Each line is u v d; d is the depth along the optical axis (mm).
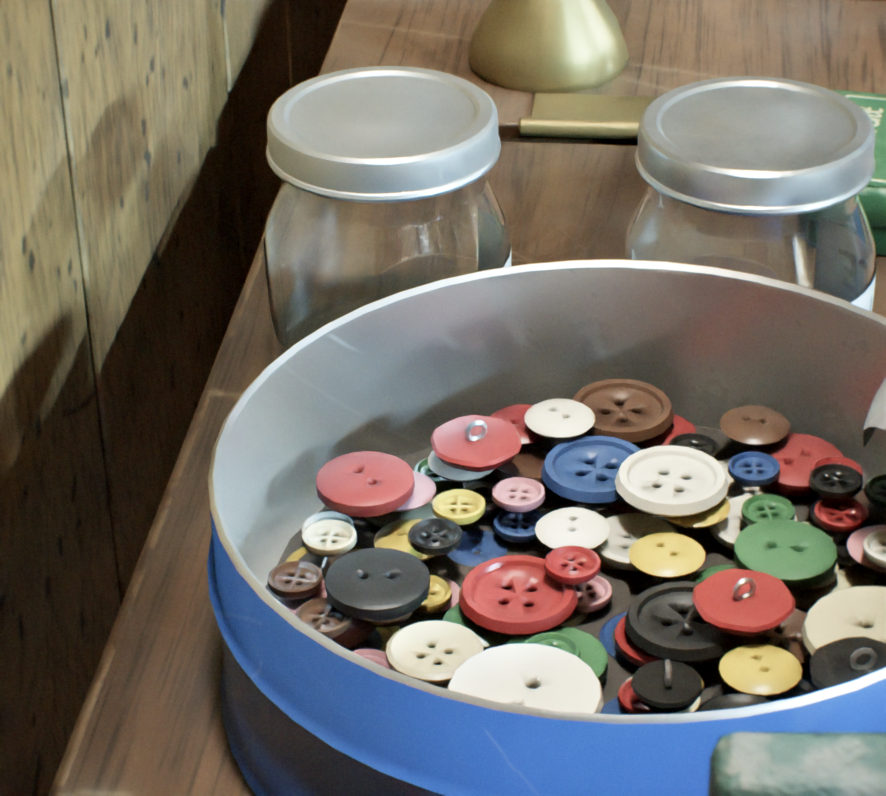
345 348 478
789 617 436
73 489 555
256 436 458
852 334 477
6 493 500
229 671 427
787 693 417
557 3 681
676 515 453
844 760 179
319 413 479
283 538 481
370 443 495
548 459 474
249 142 754
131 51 592
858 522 455
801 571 438
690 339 499
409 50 715
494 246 557
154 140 622
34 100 508
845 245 547
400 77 540
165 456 652
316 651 384
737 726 365
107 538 590
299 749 402
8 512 502
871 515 473
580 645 428
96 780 431
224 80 710
